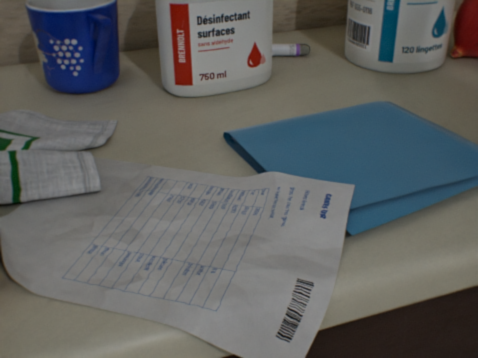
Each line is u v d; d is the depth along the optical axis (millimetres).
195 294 317
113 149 465
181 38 521
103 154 458
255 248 352
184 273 333
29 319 304
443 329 405
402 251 348
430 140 452
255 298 315
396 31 575
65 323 301
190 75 538
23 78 601
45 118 501
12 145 433
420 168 416
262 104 536
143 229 370
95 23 511
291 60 637
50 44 530
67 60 535
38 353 284
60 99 553
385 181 401
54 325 300
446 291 354
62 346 288
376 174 410
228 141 471
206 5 510
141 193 407
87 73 546
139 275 332
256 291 319
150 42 680
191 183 417
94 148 466
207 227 371
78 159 410
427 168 416
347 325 369
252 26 537
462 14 613
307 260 341
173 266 338
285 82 582
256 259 343
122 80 593
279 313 314
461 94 550
